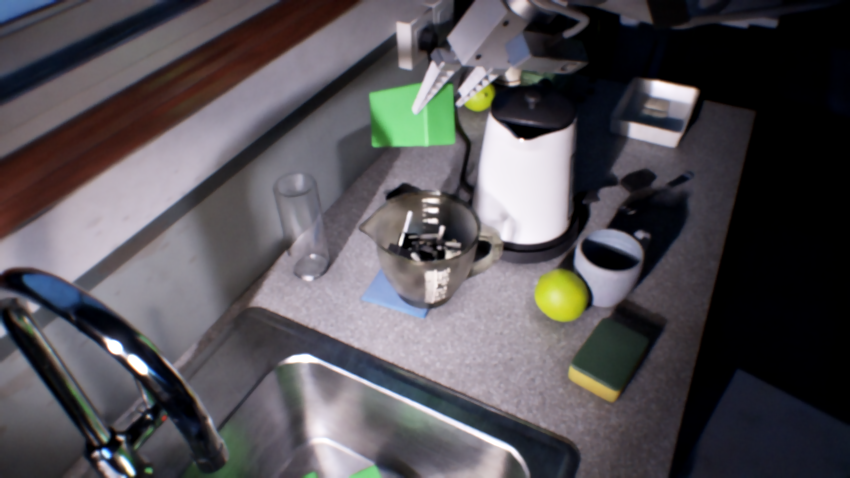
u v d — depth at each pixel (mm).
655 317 842
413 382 767
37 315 617
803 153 2553
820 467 728
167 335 796
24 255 585
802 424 770
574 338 818
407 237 862
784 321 1992
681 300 864
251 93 801
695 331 822
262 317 852
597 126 1204
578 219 963
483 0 578
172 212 739
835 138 2744
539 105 832
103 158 609
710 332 1965
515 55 545
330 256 945
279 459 862
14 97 539
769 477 720
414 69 1195
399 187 1051
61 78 568
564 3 544
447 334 827
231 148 798
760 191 2496
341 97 994
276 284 903
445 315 852
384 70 1092
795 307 2035
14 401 623
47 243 603
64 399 562
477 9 585
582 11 2260
